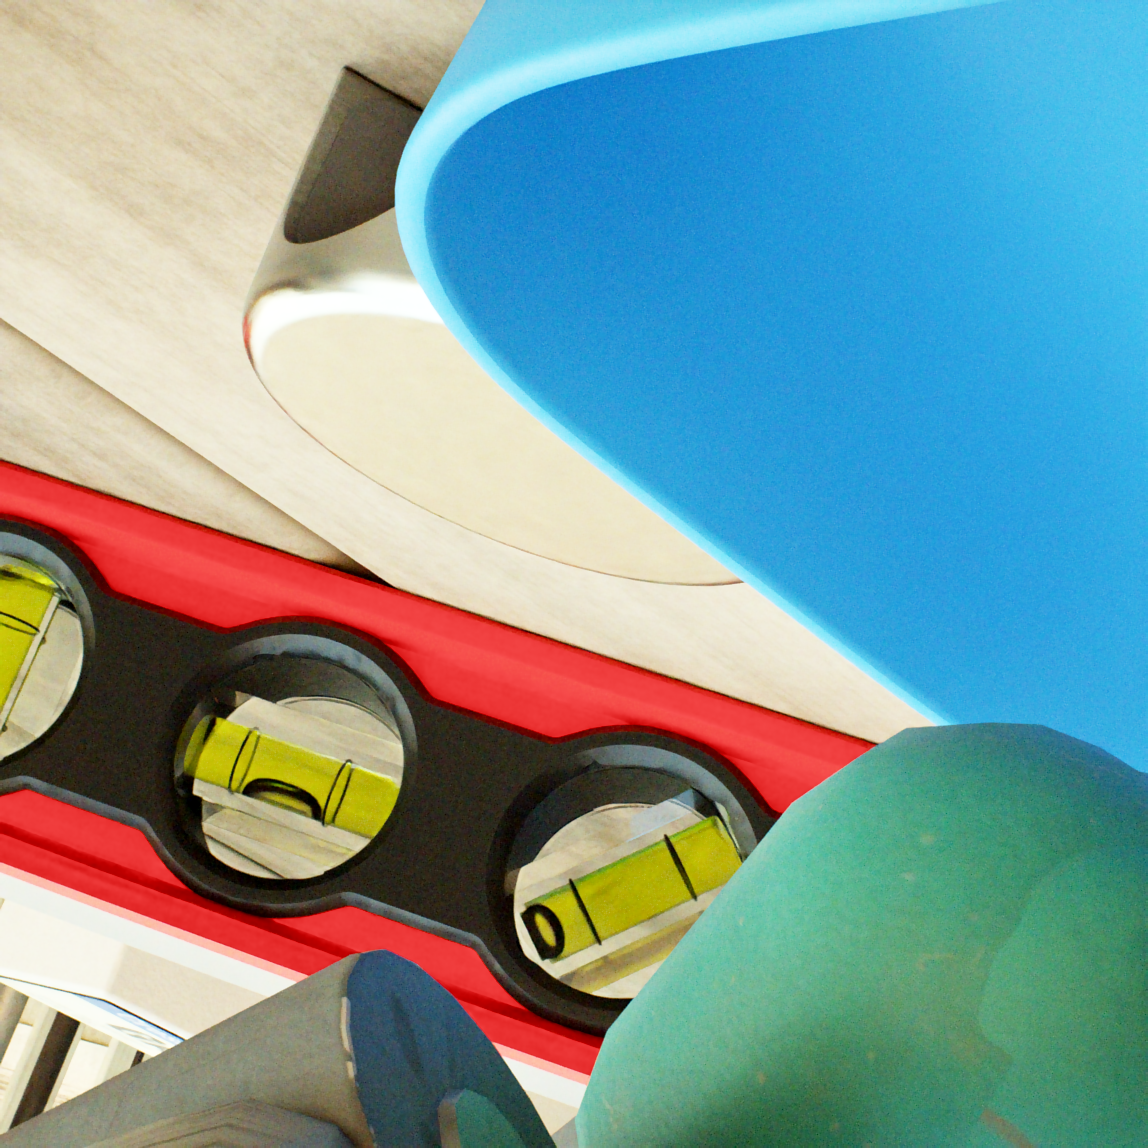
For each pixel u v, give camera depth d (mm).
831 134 165
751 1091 91
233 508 350
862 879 90
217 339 296
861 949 89
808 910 91
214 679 356
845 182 167
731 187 161
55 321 309
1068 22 166
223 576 359
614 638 342
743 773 345
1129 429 185
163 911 342
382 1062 80
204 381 310
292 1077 78
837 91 165
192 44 232
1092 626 184
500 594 343
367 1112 77
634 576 239
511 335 150
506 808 345
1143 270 181
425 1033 85
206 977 563
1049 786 92
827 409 169
